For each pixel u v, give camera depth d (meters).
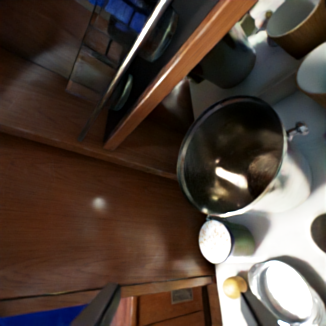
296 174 0.267
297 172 0.269
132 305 1.041
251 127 0.369
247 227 0.431
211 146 0.405
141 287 0.358
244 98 0.293
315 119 0.382
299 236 0.348
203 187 0.375
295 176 0.266
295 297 0.327
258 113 0.310
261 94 0.436
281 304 0.338
